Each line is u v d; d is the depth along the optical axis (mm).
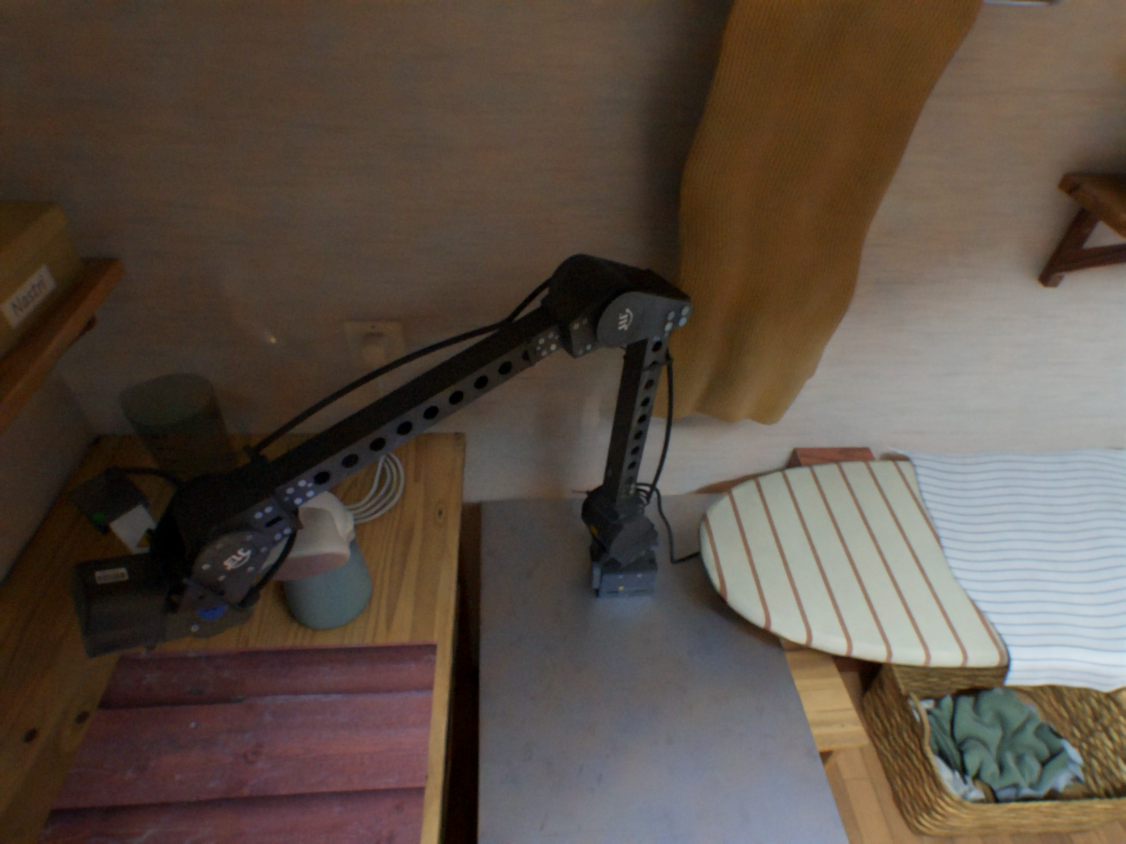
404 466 1094
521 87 798
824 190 797
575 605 1057
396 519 1017
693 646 1018
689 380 969
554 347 671
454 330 1022
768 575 996
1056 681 947
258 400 1088
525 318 666
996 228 967
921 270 1006
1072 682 948
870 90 725
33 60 749
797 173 769
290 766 763
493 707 936
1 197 846
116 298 949
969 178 913
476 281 968
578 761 891
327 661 852
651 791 870
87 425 1090
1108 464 1202
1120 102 859
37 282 724
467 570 1435
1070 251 971
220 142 818
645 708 947
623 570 1029
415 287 968
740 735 928
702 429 1199
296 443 1117
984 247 987
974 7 675
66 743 769
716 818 852
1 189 840
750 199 796
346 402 1103
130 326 981
